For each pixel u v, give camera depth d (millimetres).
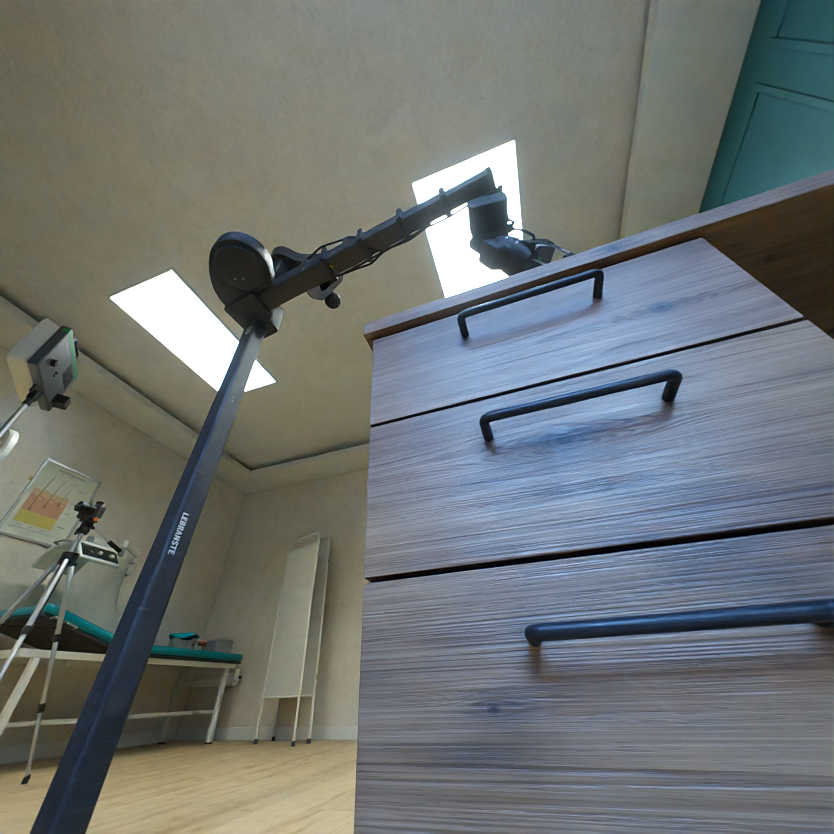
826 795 165
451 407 392
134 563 3273
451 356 434
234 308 835
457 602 268
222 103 1793
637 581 237
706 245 397
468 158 1988
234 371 740
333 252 763
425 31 1618
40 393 1559
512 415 313
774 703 186
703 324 338
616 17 1601
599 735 201
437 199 682
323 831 949
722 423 278
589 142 1967
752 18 1517
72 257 2386
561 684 220
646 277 400
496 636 246
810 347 290
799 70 1399
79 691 2726
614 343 361
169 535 516
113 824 1066
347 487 4364
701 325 338
